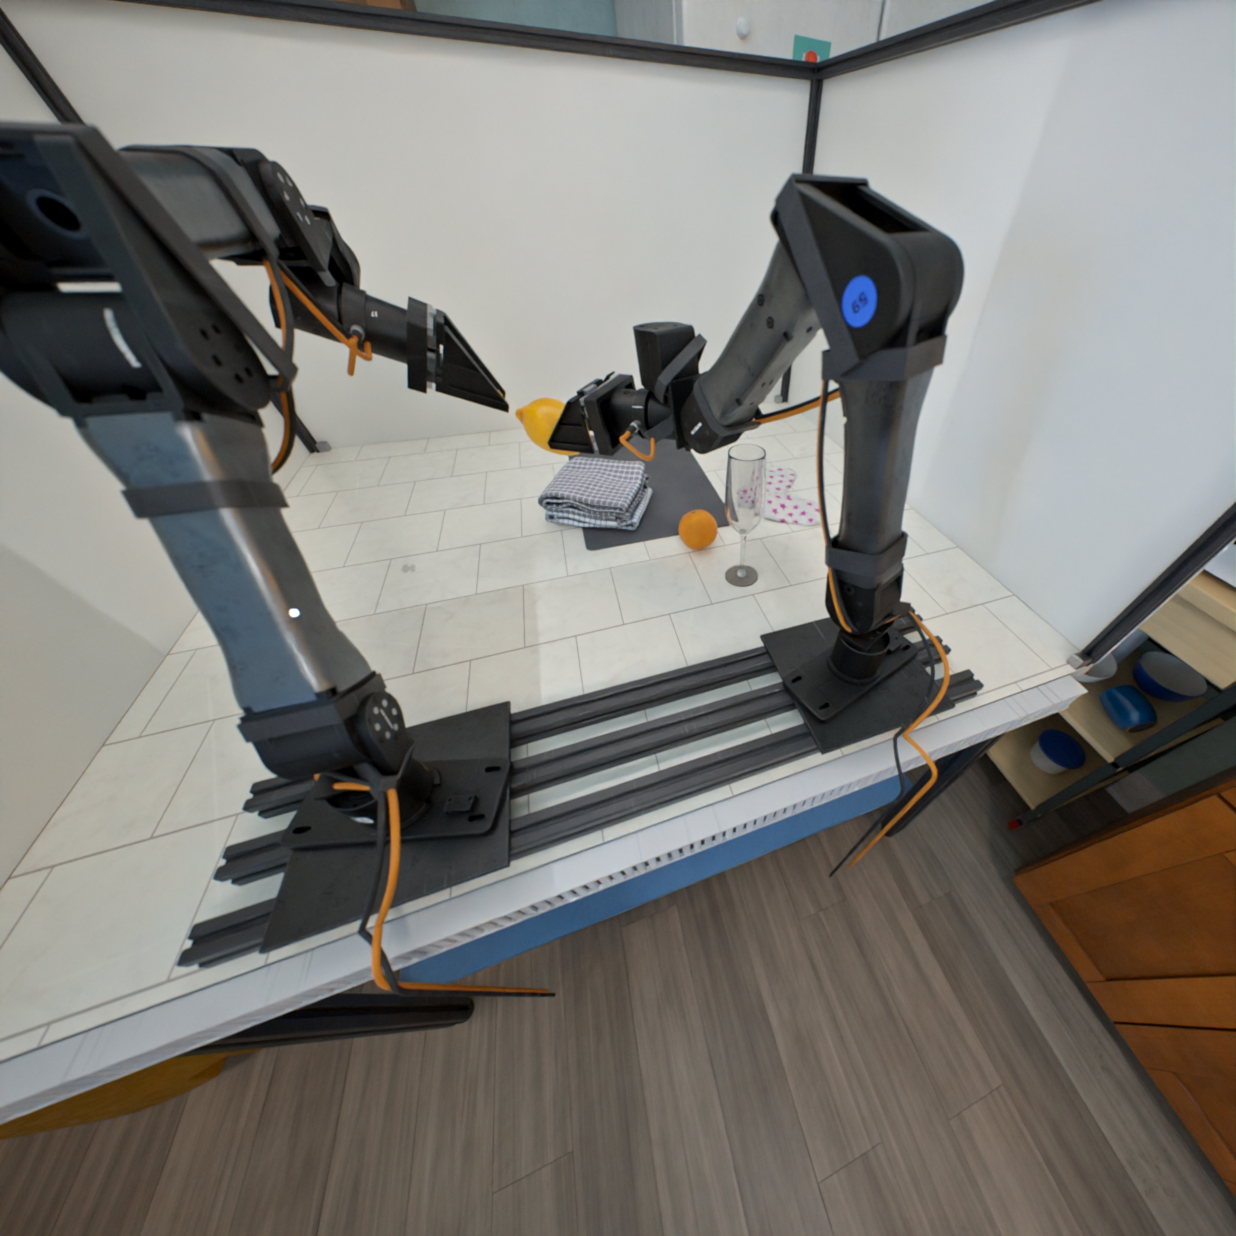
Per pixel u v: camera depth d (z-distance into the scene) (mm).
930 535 807
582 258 897
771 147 878
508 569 701
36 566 455
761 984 999
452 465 939
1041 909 999
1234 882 637
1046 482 603
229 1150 808
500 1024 939
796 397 1213
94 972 342
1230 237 391
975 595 692
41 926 361
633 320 1006
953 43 580
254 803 406
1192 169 403
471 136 736
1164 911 743
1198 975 714
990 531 710
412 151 726
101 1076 324
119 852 401
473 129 732
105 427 233
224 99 634
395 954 358
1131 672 1084
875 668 493
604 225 873
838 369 302
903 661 532
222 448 256
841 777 476
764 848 988
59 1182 777
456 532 768
